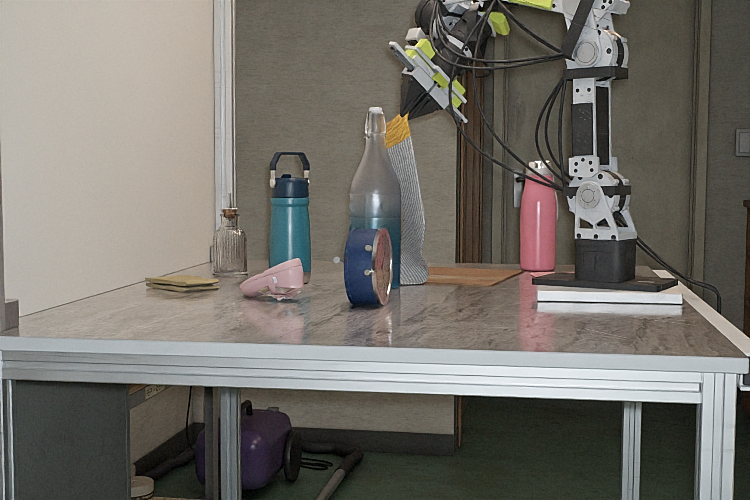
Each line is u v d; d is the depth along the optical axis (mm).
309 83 3913
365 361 1245
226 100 2329
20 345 1307
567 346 1250
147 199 1945
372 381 1256
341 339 1294
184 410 4002
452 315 1506
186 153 2157
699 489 1211
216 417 2988
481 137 4861
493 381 1243
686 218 4841
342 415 3995
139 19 1892
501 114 4875
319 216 3948
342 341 1279
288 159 3951
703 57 4702
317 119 3919
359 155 3903
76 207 1646
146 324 1409
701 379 1200
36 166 1512
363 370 1256
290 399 4025
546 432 4286
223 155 2349
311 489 3520
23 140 1473
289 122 3938
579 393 1221
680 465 3820
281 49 3921
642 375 1209
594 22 1697
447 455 3931
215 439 2983
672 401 1206
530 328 1388
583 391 1220
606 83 1759
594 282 1699
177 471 3721
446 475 3685
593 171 1714
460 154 3969
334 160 3921
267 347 1261
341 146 3912
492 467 3785
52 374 1315
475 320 1458
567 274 1818
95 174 1715
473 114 4842
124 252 1841
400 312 1534
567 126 4899
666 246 4866
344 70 3887
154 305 1600
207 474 3017
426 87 1840
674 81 4801
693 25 4767
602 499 3426
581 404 4793
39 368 1323
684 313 1536
